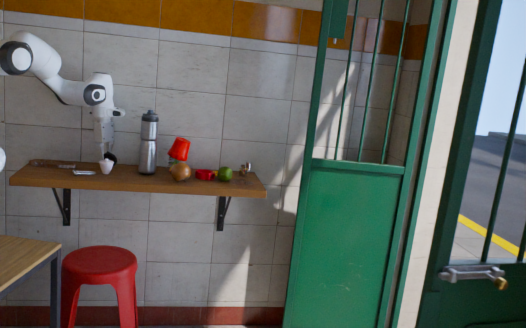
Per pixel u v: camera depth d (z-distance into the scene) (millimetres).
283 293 2360
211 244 2232
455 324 1085
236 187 1890
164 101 2042
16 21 1870
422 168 2079
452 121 2085
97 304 2201
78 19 1908
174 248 2205
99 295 2193
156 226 2165
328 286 2177
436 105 2021
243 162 2168
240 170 2079
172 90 2037
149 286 2227
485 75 929
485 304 1097
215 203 2190
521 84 973
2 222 2039
